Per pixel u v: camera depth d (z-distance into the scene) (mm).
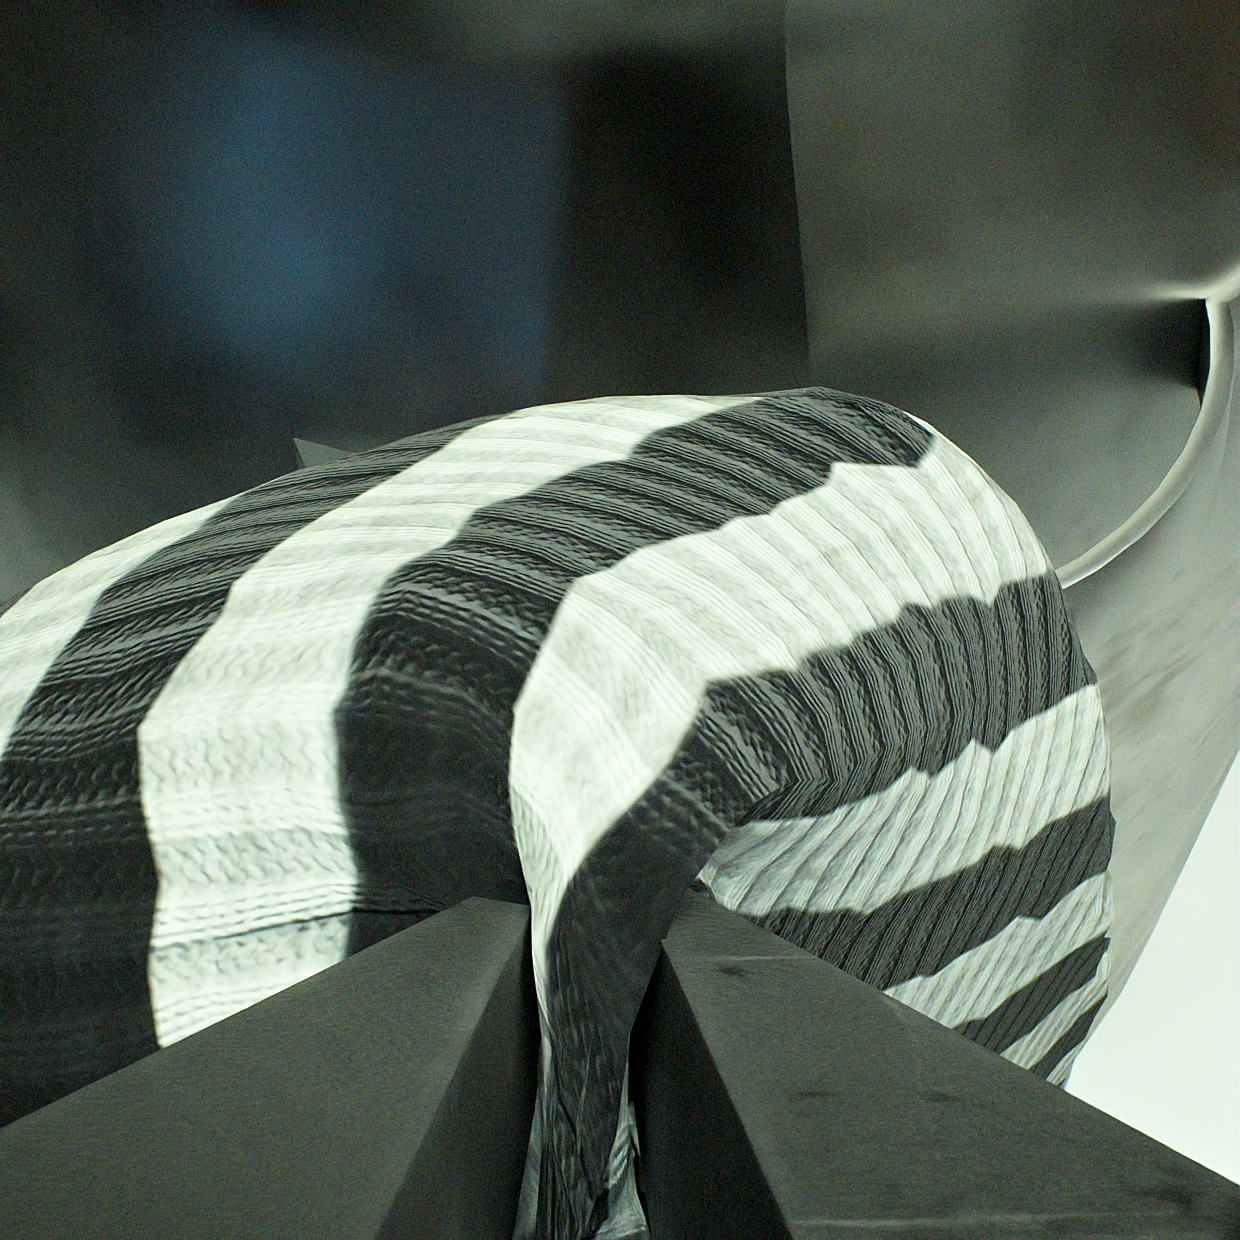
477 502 160
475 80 222
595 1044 132
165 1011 143
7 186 238
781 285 231
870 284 233
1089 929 241
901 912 185
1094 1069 446
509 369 234
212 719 144
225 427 241
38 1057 144
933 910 192
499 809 138
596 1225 132
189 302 236
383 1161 106
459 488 163
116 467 249
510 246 229
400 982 126
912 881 182
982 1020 225
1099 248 238
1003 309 237
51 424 249
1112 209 237
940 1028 121
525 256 229
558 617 144
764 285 231
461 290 231
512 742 138
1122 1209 102
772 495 172
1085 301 240
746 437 181
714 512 165
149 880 142
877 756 158
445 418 237
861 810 160
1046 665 199
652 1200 140
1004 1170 106
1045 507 252
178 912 142
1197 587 277
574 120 224
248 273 233
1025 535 198
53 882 144
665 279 230
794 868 158
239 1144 107
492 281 230
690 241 229
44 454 252
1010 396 242
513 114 224
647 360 233
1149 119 235
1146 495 258
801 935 168
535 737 138
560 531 155
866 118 226
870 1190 104
